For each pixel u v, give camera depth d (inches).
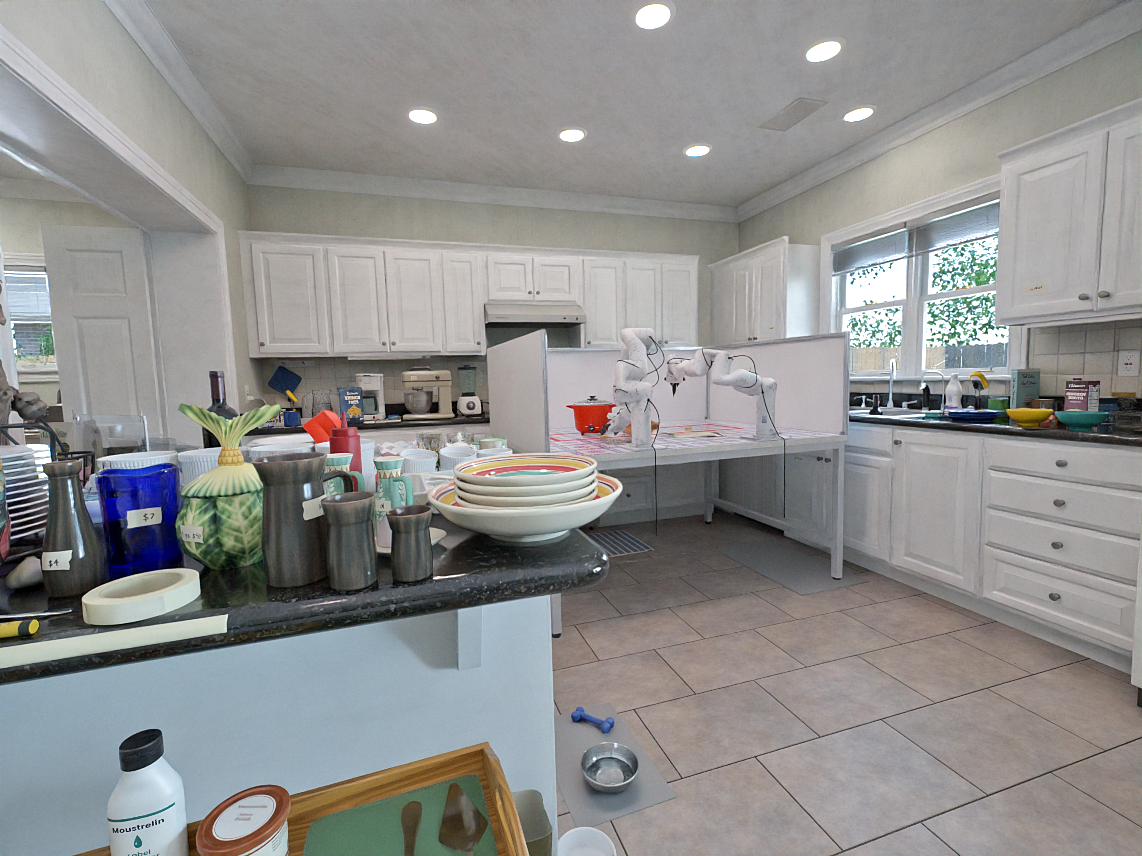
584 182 158.67
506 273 152.72
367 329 142.01
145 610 23.13
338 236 137.56
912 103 117.52
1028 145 92.30
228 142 121.87
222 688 33.79
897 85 109.88
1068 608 80.67
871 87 110.31
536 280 155.64
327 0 81.03
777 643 88.04
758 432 107.49
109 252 105.39
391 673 37.08
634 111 117.12
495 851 22.66
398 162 140.71
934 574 100.72
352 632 36.04
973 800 55.46
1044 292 91.41
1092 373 95.60
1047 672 77.98
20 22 57.34
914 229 127.10
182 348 114.13
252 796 23.23
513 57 96.36
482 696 39.32
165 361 113.34
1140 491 72.62
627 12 85.39
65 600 25.52
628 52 95.85
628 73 102.44
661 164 146.84
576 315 154.83
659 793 57.08
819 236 154.92
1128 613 74.10
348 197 149.72
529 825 39.27
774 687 75.81
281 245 134.18
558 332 172.26
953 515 96.62
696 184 163.05
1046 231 90.70
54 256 103.04
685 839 51.54
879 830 52.04
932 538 100.73
